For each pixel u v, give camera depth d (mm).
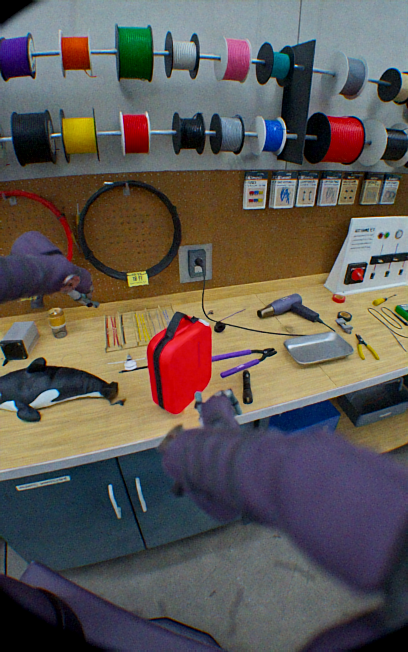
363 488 159
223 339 1267
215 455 286
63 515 936
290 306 1436
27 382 908
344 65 1043
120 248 1267
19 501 837
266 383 1064
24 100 921
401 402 1915
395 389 1960
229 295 1559
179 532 1244
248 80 1126
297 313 1431
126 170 1148
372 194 1512
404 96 1199
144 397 991
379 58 1232
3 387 882
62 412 920
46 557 1040
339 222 1575
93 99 994
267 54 979
